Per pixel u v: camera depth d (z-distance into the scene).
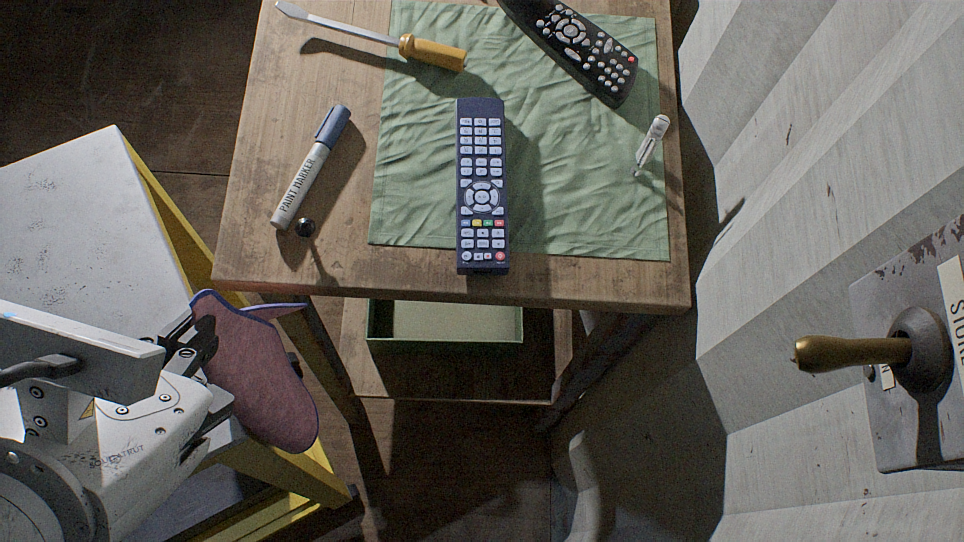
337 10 0.784
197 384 0.420
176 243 0.889
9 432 0.352
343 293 0.684
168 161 1.747
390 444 1.535
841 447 0.489
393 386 1.269
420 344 1.223
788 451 0.563
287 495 1.278
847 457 0.481
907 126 0.381
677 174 0.734
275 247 0.680
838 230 0.444
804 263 0.484
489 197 0.687
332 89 0.747
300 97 0.741
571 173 0.726
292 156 0.716
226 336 0.532
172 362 0.443
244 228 0.685
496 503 1.504
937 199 0.359
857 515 0.456
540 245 0.695
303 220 0.668
